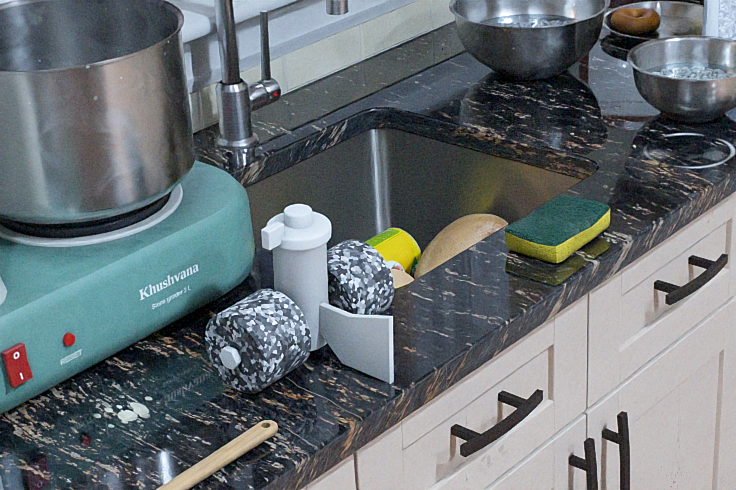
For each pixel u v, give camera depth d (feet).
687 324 6.047
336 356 4.732
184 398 4.557
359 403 4.480
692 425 6.389
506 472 5.297
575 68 6.949
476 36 6.674
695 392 6.328
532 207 6.306
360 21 7.104
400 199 6.805
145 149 4.704
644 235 5.410
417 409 4.606
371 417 4.430
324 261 4.597
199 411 4.487
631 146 6.100
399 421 4.548
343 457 4.375
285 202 6.386
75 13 5.180
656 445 6.175
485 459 5.137
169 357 4.782
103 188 4.667
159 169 4.771
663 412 6.145
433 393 4.644
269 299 4.540
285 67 6.814
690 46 6.520
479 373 4.969
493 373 5.035
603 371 5.612
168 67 4.716
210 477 4.179
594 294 5.413
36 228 4.830
